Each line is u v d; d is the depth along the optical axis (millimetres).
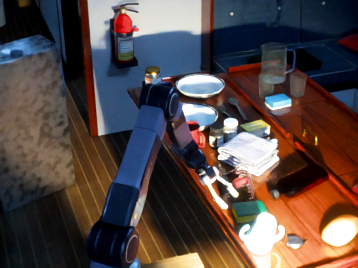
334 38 4045
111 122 3898
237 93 2748
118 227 1341
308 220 1937
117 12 3558
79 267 2838
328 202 2019
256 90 2764
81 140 3863
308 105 2631
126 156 1401
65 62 4771
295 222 1930
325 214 1962
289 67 2985
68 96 4414
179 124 1587
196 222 3127
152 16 3647
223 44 3780
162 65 3830
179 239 3011
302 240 1843
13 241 3003
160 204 3266
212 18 3623
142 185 1377
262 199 2042
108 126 3904
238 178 2043
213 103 2657
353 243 1832
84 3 3455
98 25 3556
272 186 2107
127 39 3524
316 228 1901
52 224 3141
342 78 3662
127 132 3944
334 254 1791
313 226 1910
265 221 1754
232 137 2342
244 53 3930
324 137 2391
